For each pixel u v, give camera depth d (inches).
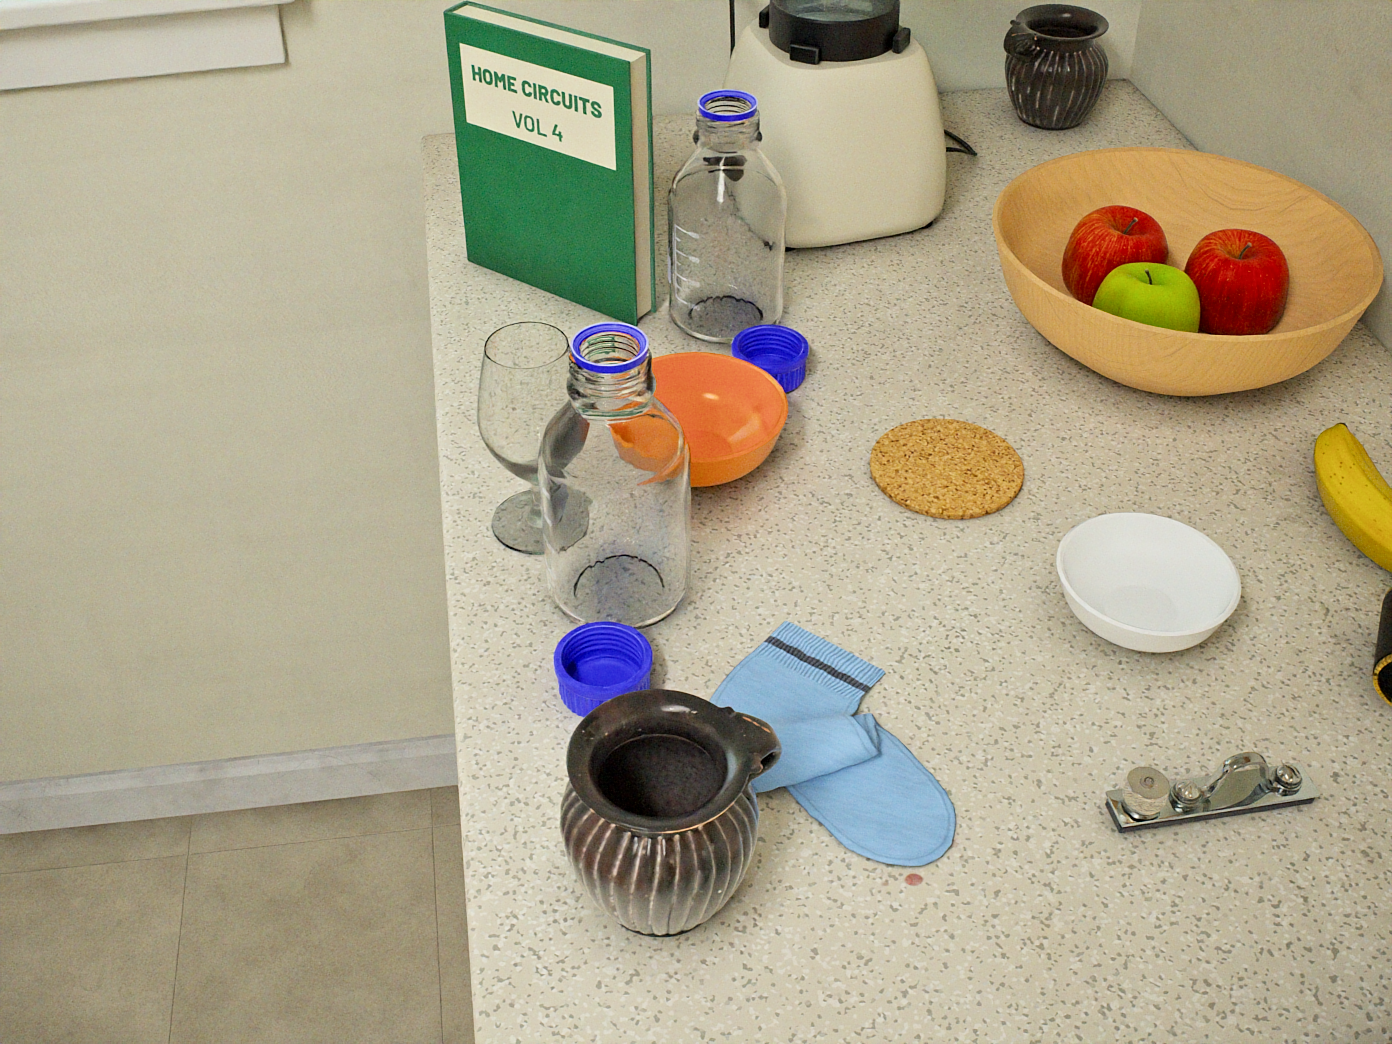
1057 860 29.26
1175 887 28.60
